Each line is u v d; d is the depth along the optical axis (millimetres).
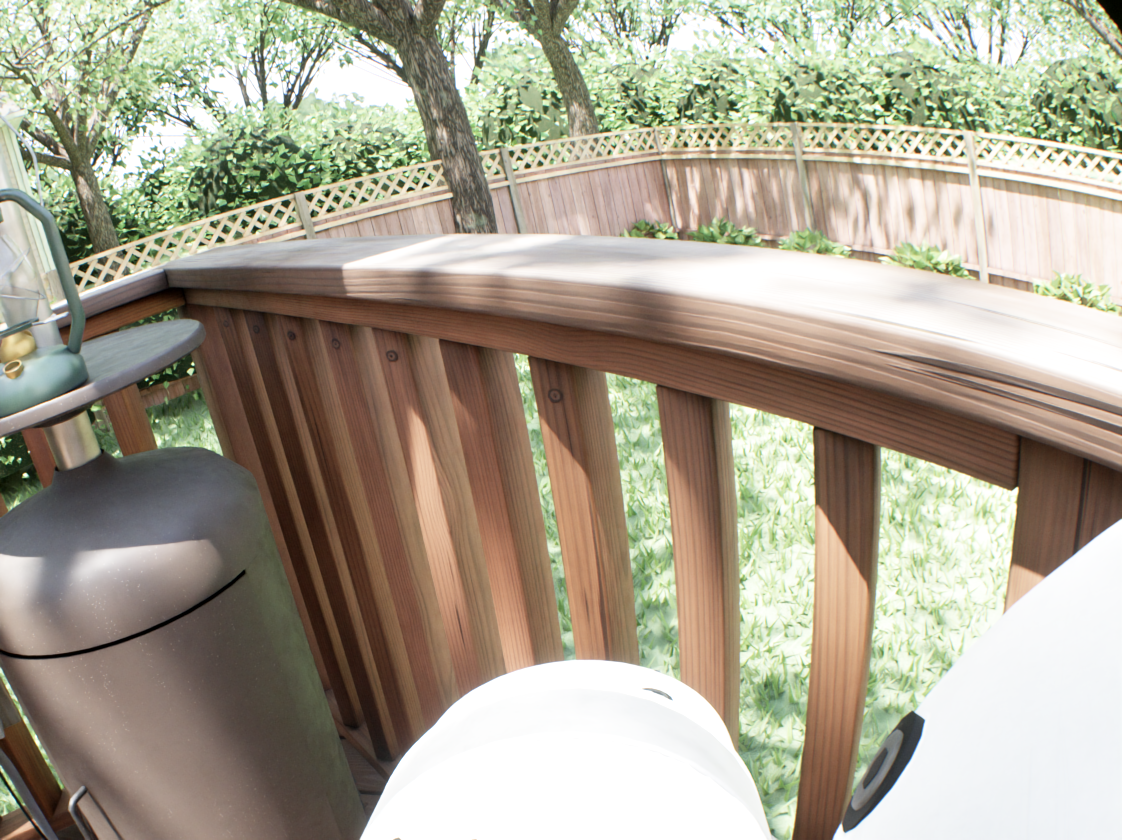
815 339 367
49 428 1020
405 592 1156
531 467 858
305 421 1304
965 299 339
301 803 1171
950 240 5904
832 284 397
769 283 418
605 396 698
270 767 1117
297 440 1300
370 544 1266
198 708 1030
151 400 7422
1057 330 280
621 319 495
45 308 962
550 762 121
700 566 589
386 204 7665
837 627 478
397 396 909
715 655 620
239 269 1059
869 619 473
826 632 485
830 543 455
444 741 146
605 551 725
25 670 1003
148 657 981
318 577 1566
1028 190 4820
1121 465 230
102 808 1106
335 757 1256
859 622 467
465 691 1094
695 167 8380
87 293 1394
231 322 1331
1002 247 5396
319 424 1170
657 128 8534
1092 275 4607
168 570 961
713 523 566
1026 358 261
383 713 1555
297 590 1745
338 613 1459
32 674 1000
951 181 5547
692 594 604
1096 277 4576
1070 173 4313
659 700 145
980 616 2407
